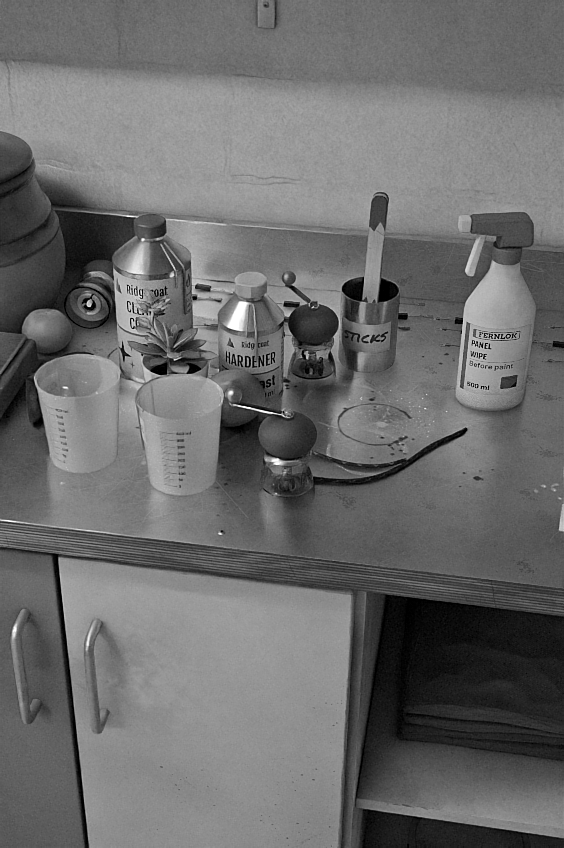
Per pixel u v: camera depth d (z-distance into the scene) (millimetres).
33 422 1492
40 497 1379
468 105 1641
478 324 1475
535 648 1693
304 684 1414
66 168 1789
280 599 1353
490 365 1498
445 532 1335
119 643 1430
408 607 1811
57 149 1776
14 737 1547
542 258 1715
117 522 1343
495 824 1539
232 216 1784
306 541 1320
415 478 1417
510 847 1749
